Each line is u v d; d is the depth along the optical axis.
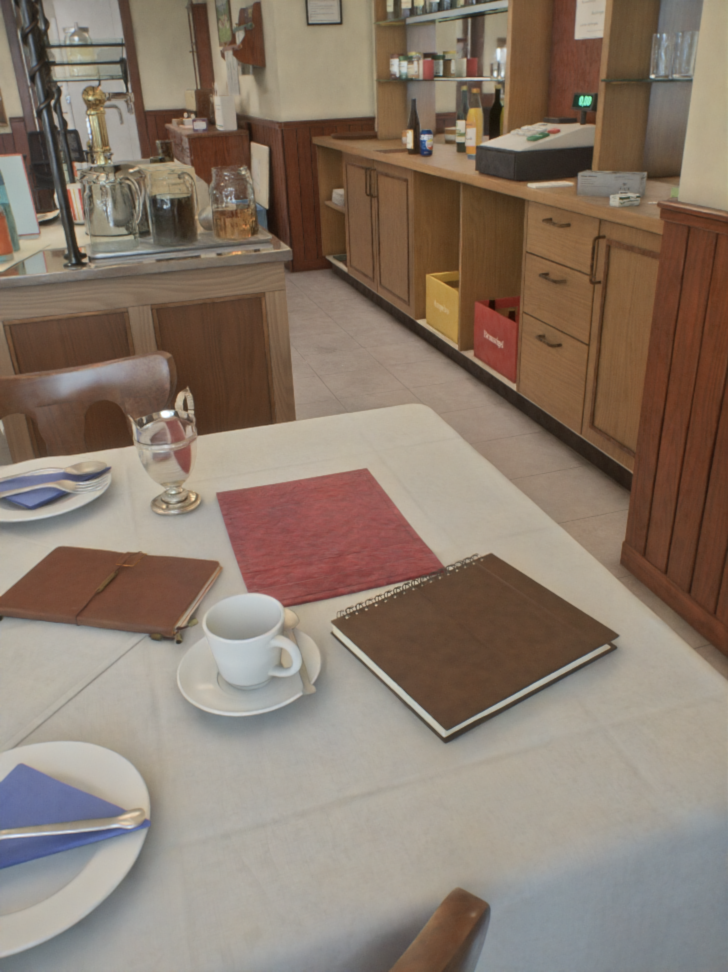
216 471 1.261
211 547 1.058
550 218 2.808
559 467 2.925
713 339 1.831
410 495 1.168
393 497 1.164
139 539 1.082
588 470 2.896
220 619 0.813
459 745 0.735
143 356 1.572
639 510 2.219
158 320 2.051
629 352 2.511
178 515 1.138
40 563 1.012
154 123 8.296
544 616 0.871
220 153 6.415
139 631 0.893
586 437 2.833
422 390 3.670
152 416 1.145
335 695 0.799
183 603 0.923
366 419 1.425
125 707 0.795
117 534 1.097
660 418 2.063
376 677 0.816
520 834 0.648
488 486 1.183
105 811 0.650
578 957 0.664
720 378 1.830
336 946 0.579
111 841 0.634
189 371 2.130
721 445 1.865
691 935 0.711
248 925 0.587
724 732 0.737
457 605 0.893
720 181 1.755
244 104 6.619
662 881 0.670
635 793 0.680
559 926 0.642
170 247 2.062
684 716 0.757
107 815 0.647
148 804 0.661
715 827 0.662
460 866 0.624
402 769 0.712
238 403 2.208
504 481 1.196
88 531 1.107
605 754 0.720
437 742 0.739
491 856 0.631
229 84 6.019
